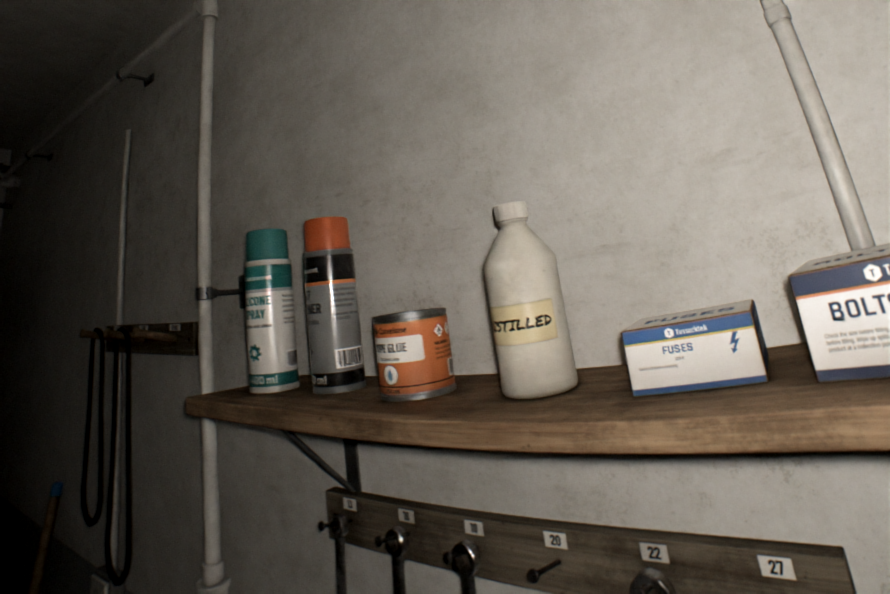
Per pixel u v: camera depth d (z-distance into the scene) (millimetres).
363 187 800
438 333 536
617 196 558
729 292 463
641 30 588
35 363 1585
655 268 513
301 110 942
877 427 237
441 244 686
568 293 563
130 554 860
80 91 1839
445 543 545
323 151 878
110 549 912
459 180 694
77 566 1108
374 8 884
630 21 599
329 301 631
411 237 720
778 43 478
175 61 1336
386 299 719
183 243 1103
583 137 601
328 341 611
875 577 337
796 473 387
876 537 344
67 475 1250
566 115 621
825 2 470
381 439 432
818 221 431
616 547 439
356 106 854
